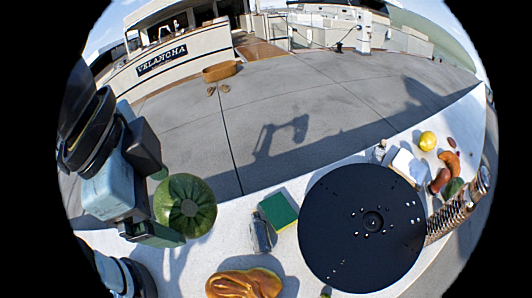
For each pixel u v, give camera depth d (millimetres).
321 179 359
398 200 297
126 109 102
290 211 360
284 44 4109
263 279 246
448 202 187
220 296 211
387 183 330
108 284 81
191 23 5326
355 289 192
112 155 70
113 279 109
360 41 2704
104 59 4019
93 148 53
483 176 91
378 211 290
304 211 313
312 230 285
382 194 314
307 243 269
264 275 254
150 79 3302
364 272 212
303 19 7477
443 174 289
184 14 6512
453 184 276
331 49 3011
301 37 6540
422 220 248
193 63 3592
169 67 3365
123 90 3025
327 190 340
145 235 87
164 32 7772
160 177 197
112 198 60
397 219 268
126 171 82
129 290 133
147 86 3375
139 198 89
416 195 294
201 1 4731
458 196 155
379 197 311
